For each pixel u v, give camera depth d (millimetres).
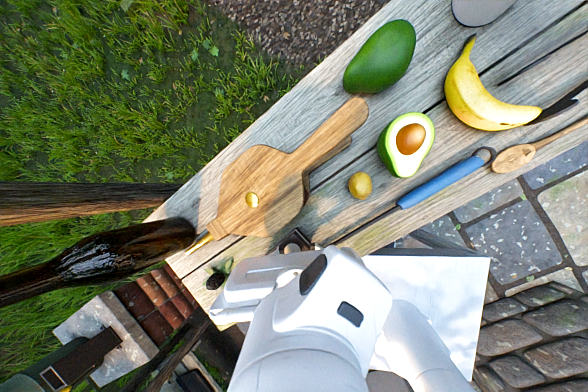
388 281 382
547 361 610
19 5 943
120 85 984
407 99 234
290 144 272
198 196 317
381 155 222
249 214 243
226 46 849
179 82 899
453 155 238
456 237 835
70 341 743
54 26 982
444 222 831
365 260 382
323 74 246
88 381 1023
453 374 243
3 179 1193
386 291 93
